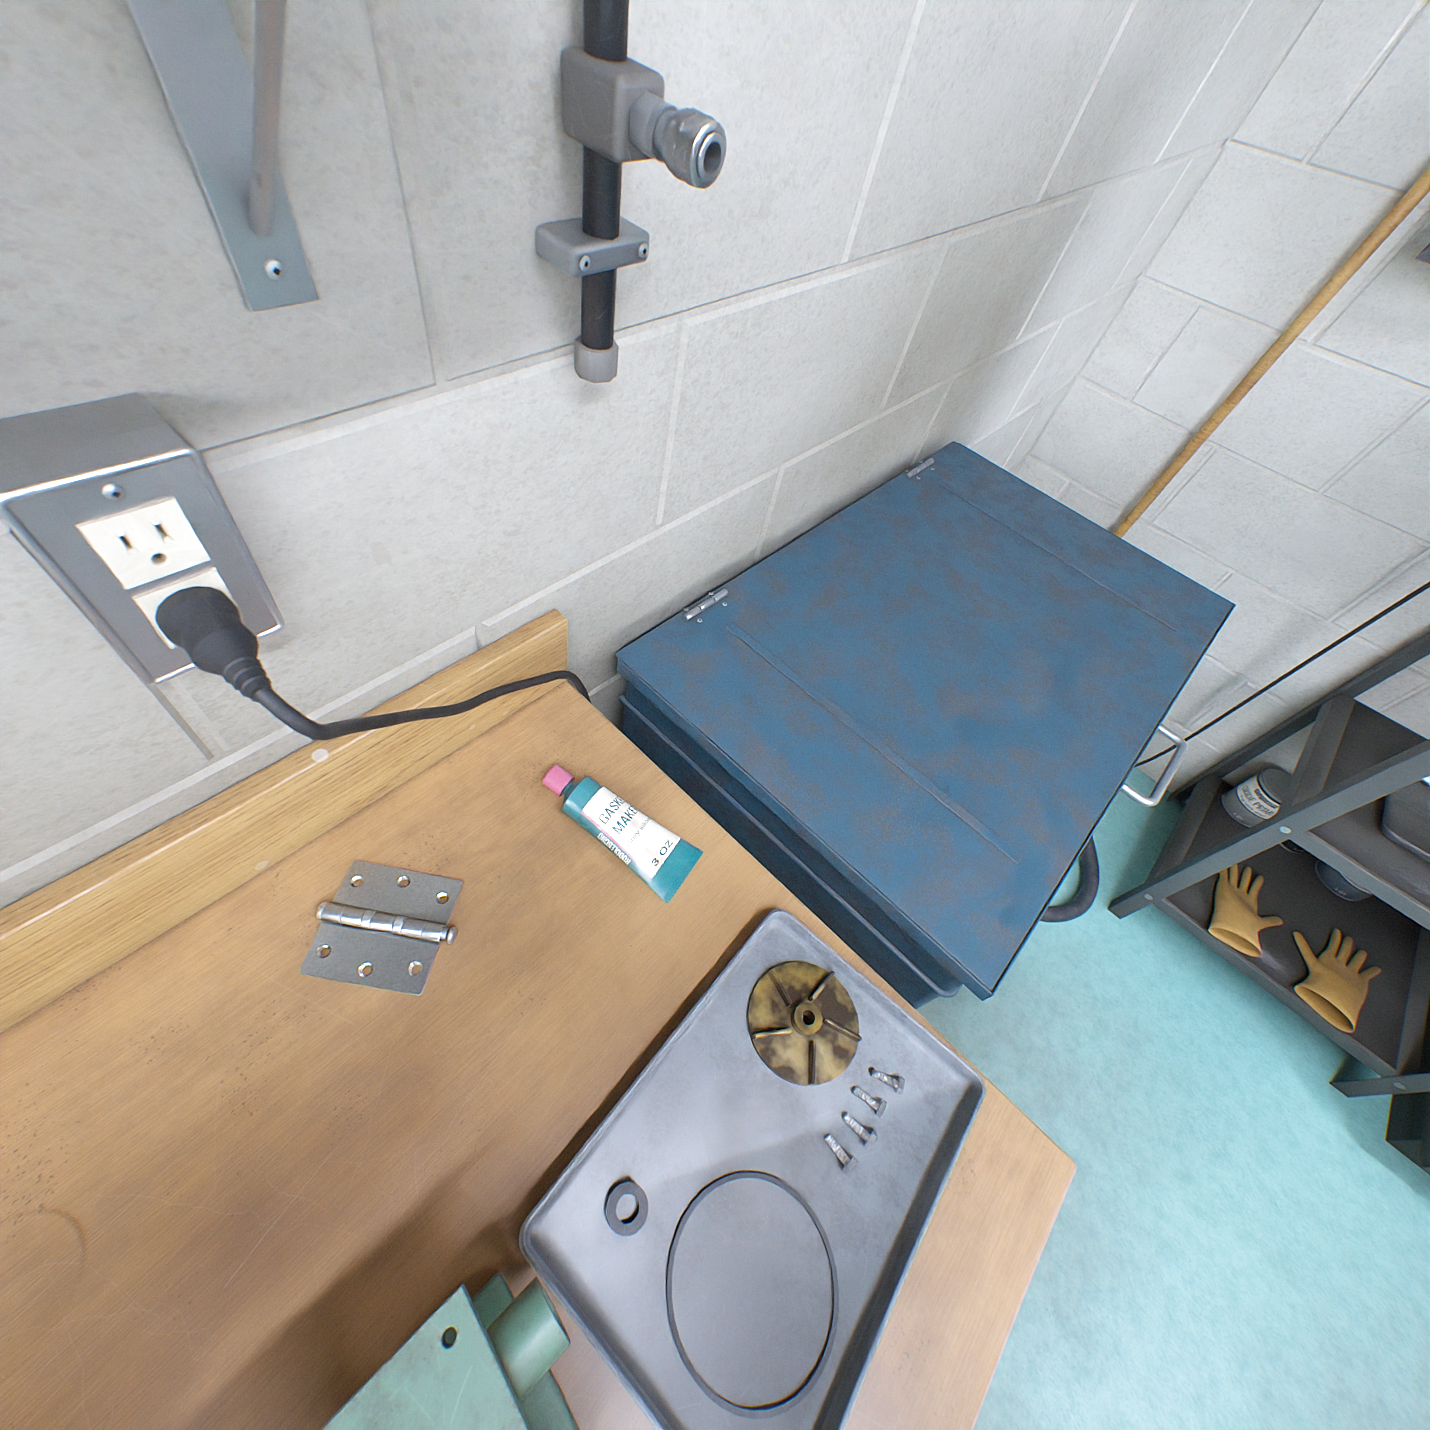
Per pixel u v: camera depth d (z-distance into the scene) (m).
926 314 0.782
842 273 0.611
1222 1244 1.265
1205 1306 1.207
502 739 0.624
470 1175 0.430
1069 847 0.645
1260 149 1.185
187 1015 0.458
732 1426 0.382
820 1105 0.482
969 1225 0.456
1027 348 1.141
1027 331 1.084
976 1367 0.416
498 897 0.537
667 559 0.710
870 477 0.991
